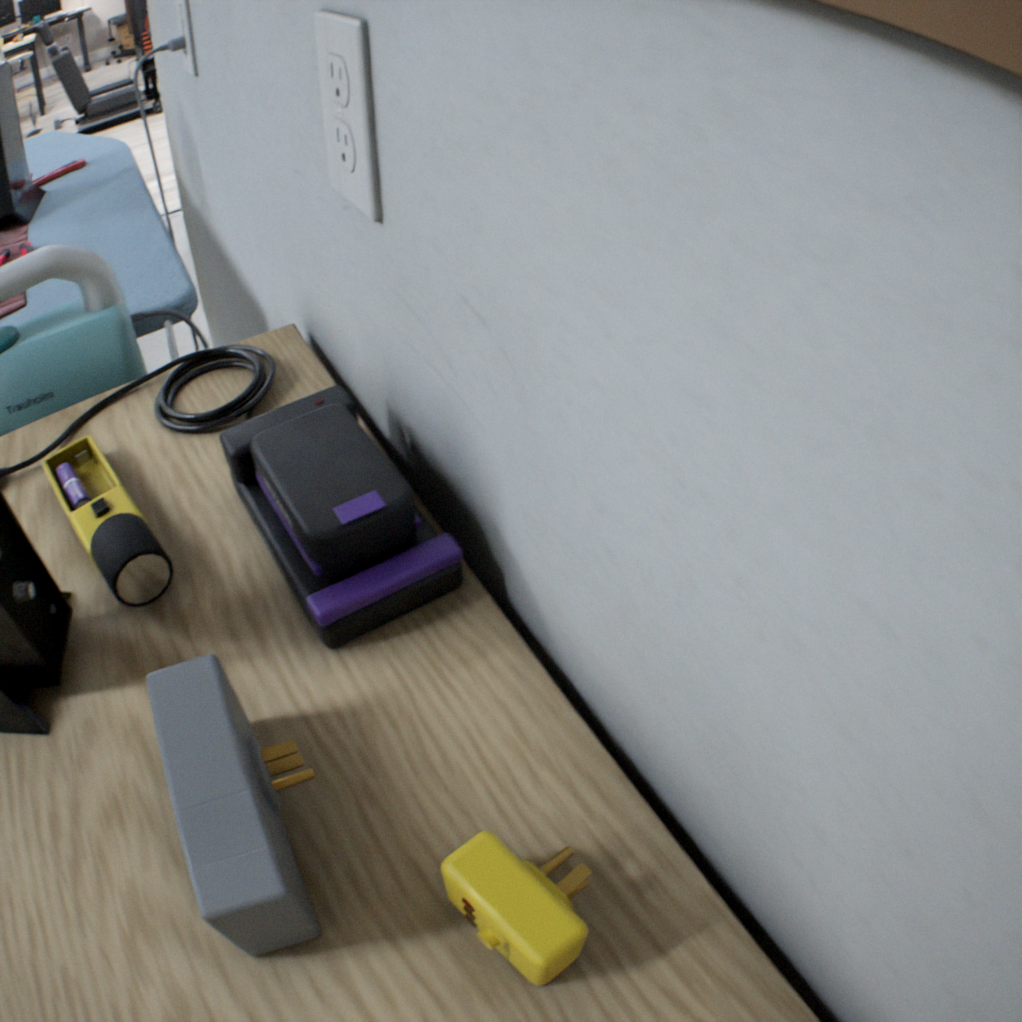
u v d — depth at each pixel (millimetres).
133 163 1065
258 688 386
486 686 388
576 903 308
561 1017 271
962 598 159
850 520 186
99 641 403
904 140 128
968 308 132
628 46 185
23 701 355
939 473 155
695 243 199
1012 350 126
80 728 362
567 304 270
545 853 325
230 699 317
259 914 254
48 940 277
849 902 237
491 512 412
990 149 111
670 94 181
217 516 473
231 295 987
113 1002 261
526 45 224
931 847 191
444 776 353
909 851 201
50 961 270
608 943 294
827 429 183
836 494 188
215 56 626
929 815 189
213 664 323
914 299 144
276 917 262
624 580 309
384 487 402
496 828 334
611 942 294
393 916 303
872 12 110
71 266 560
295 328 626
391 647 405
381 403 520
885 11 107
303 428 437
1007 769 158
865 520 181
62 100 5462
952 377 142
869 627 192
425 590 414
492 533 423
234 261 875
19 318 718
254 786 286
